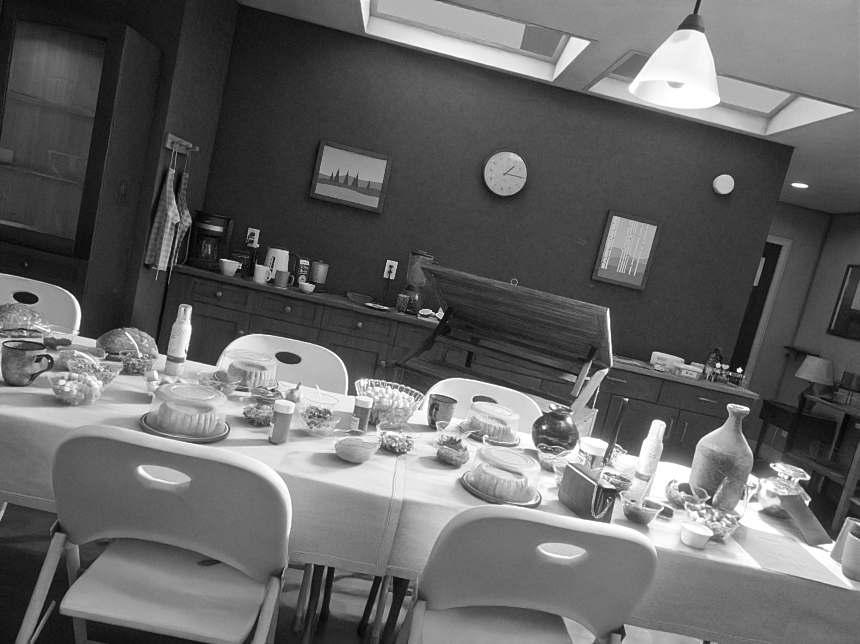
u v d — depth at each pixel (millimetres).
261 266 3781
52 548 1301
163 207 3298
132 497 1204
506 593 1316
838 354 5659
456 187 4120
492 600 1330
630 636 2500
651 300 4284
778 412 5645
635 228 4193
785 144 4181
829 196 5415
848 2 2269
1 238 2821
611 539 1241
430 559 1322
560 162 4131
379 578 2102
